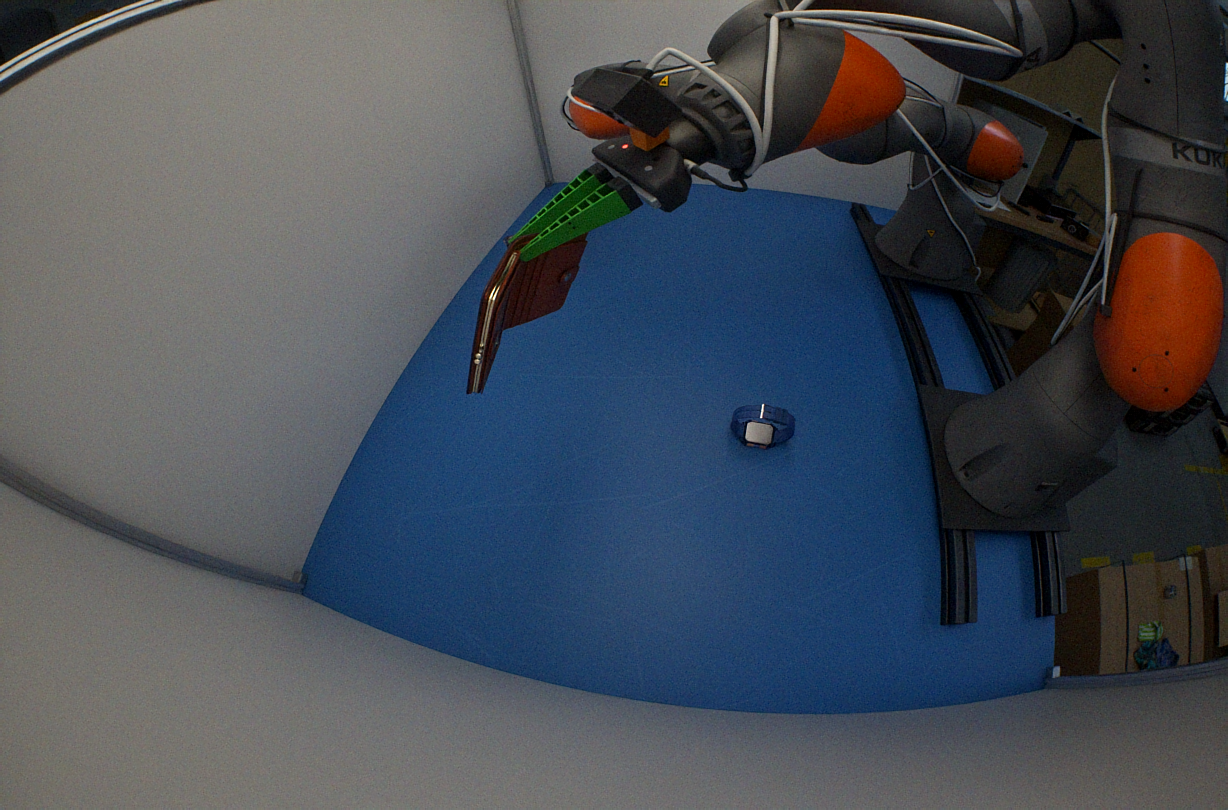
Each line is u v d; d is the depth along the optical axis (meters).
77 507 0.188
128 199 0.200
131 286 0.243
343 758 0.110
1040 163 1.161
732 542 0.542
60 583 0.086
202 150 0.261
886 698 0.381
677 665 0.450
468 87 0.698
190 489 0.353
